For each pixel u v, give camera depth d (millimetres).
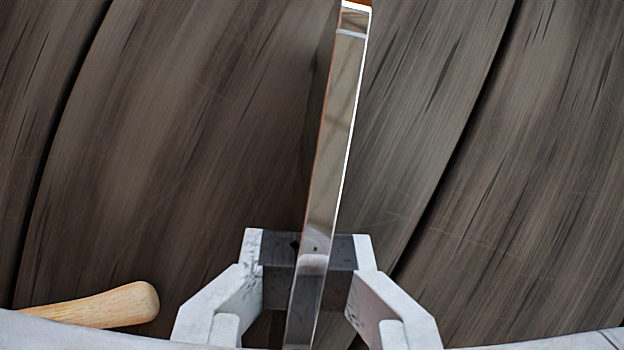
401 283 174
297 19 156
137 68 154
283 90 159
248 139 161
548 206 174
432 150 167
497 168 170
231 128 160
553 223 176
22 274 162
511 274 178
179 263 166
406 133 165
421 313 81
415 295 175
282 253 98
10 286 165
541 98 167
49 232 161
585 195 175
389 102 163
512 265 177
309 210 87
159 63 154
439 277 175
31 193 160
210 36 154
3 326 55
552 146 170
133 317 149
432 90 163
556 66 165
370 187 167
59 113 159
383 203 168
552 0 160
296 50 158
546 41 163
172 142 159
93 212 161
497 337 183
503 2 160
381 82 161
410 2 157
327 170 86
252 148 162
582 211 177
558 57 165
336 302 101
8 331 55
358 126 163
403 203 169
